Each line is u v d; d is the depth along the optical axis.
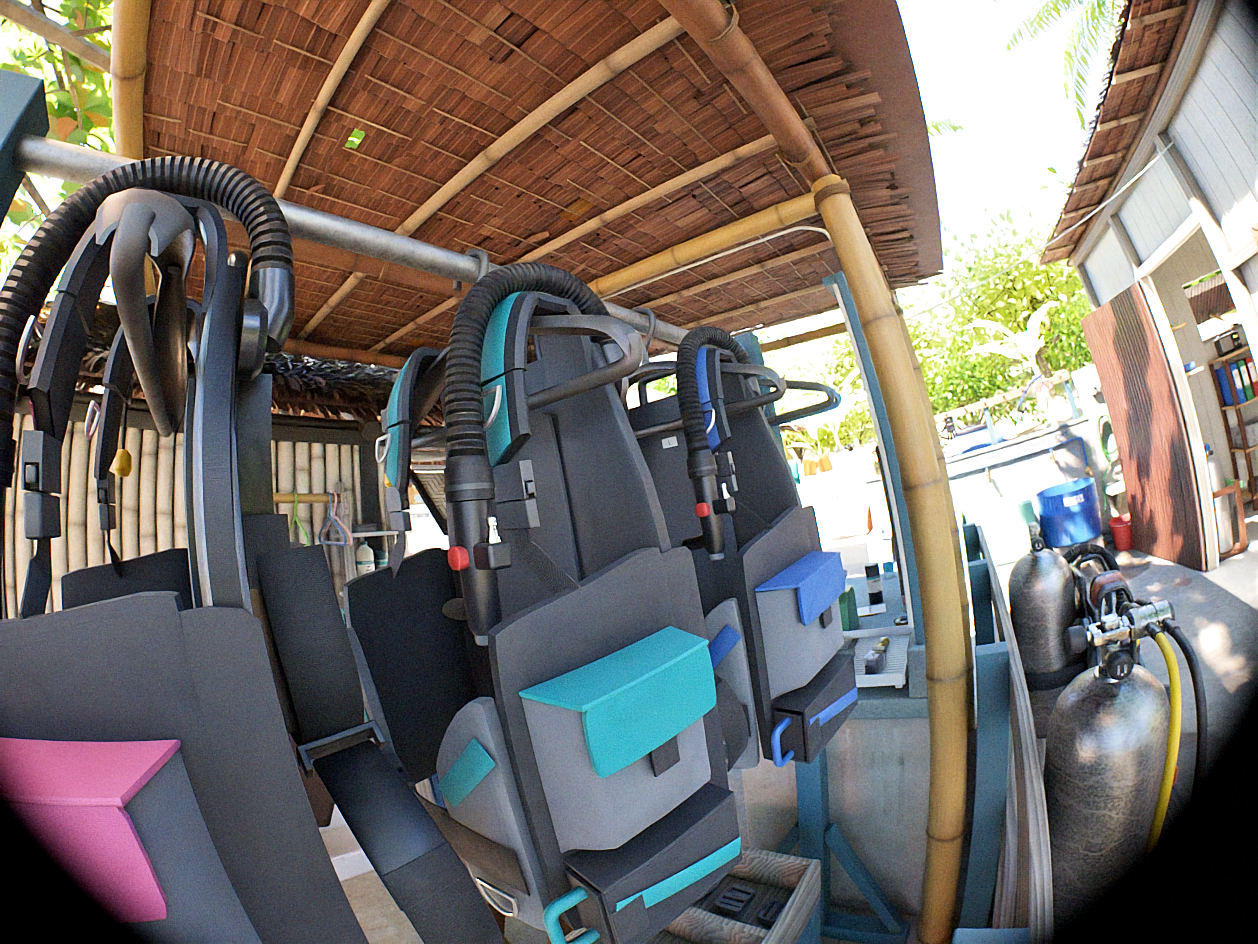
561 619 0.286
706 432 0.612
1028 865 0.157
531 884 0.200
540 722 0.236
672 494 0.762
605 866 0.198
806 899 0.478
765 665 0.460
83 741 0.075
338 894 0.109
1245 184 0.619
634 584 0.332
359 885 0.884
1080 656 0.596
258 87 0.653
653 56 0.747
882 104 0.863
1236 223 0.740
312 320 1.832
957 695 0.594
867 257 0.890
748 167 1.097
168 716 0.106
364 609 0.463
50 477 0.131
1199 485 1.260
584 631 0.292
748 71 0.664
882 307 0.852
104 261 0.182
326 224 0.406
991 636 0.999
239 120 0.724
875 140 0.927
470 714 0.248
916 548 0.740
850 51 0.725
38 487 0.119
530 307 0.409
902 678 0.838
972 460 3.459
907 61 0.725
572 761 0.220
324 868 0.113
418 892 0.140
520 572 0.482
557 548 0.447
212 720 0.119
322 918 0.096
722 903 0.544
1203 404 1.714
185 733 0.108
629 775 0.222
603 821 0.203
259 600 0.238
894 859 0.637
